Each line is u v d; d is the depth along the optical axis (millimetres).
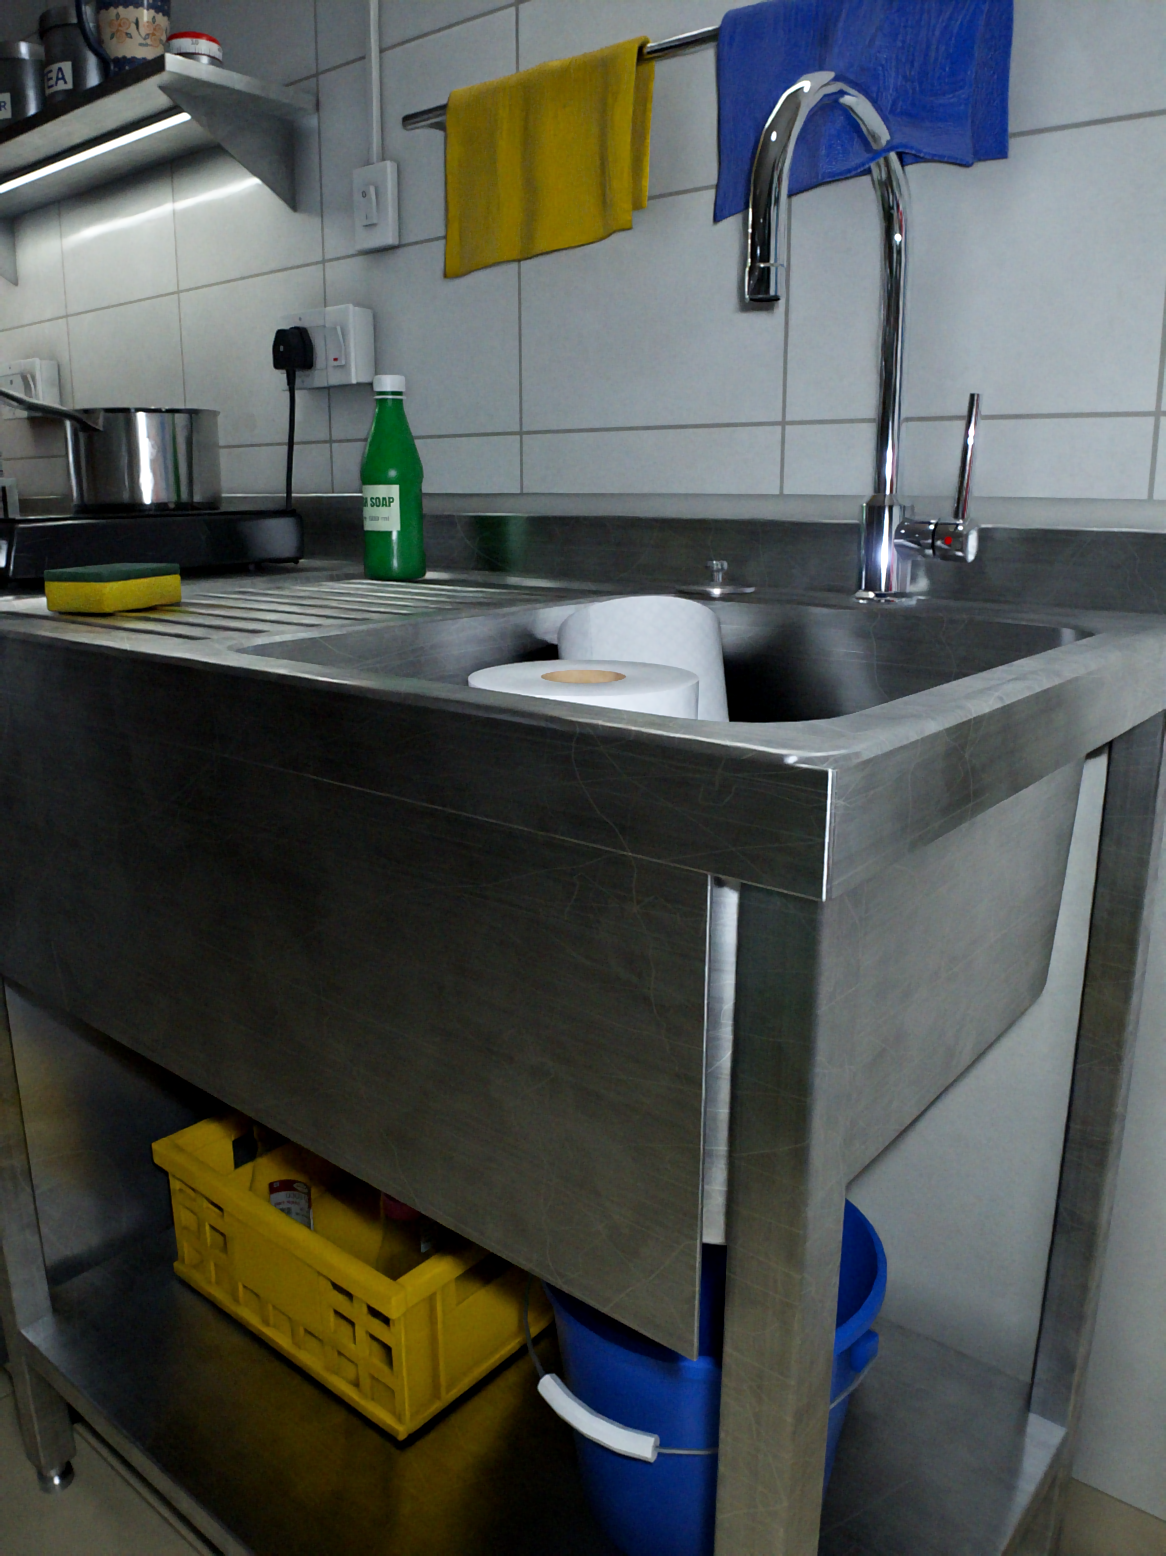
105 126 1302
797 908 423
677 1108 456
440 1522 850
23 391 1730
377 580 1210
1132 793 812
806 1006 428
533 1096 508
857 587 909
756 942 437
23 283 1747
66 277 1665
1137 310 796
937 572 918
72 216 1627
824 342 949
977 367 874
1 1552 1031
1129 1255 933
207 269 1449
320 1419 949
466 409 1213
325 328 1260
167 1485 892
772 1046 441
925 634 844
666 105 999
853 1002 449
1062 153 806
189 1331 1050
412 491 1169
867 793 402
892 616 859
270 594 1056
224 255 1422
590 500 1144
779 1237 456
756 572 1023
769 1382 473
